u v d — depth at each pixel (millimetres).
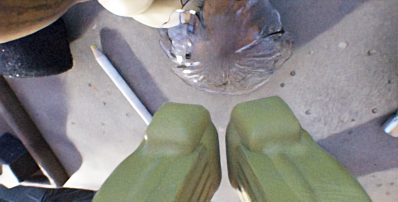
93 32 215
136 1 133
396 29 156
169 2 156
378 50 165
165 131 60
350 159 218
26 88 278
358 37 164
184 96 227
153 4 141
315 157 55
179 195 51
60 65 198
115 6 138
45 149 323
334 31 166
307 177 50
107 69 222
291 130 56
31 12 69
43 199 1501
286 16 168
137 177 57
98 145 300
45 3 73
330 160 54
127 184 55
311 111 202
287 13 167
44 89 271
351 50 169
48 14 76
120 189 54
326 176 50
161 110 65
